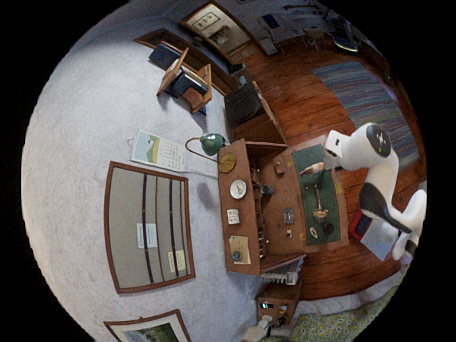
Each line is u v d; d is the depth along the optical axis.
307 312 0.693
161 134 0.605
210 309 0.513
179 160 0.661
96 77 0.255
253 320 0.755
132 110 0.474
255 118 0.937
